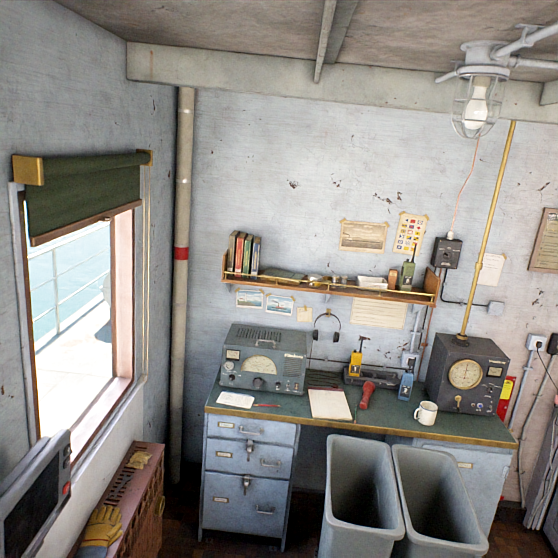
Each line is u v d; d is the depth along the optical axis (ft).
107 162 4.357
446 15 2.889
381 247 7.802
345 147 7.355
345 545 5.222
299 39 4.025
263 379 7.547
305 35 3.847
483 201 7.488
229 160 7.520
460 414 7.583
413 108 5.044
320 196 7.613
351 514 6.919
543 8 2.573
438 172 7.390
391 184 7.489
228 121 7.337
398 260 7.866
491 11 2.719
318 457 9.178
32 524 3.061
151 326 7.137
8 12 3.060
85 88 4.219
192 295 8.277
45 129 3.645
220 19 3.600
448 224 7.633
